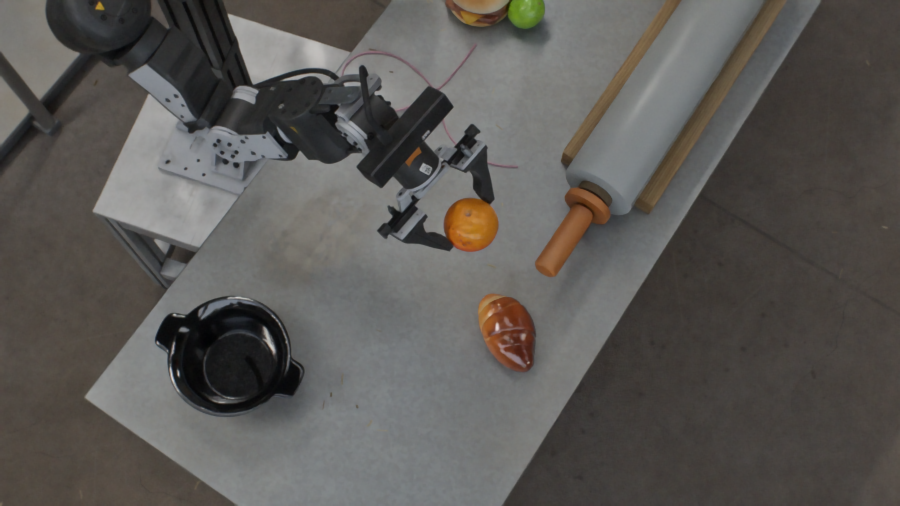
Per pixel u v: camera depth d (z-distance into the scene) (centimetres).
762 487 229.9
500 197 159.6
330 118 129.5
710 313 241.6
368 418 149.2
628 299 155.0
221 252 156.3
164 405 149.4
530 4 163.1
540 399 150.4
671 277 244.1
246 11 263.4
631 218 158.8
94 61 258.7
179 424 148.6
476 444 148.3
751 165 252.8
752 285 243.8
